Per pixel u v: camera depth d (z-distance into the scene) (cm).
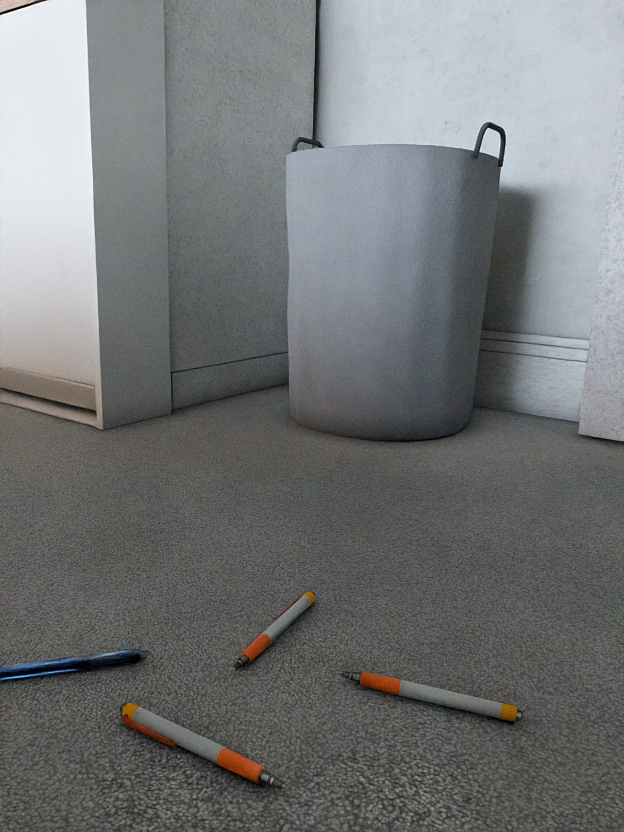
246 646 58.3
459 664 56.6
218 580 69.7
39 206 133.2
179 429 126.5
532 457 115.3
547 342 142.6
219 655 56.9
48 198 131.2
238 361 155.7
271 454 112.8
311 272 121.3
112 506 88.5
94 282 118.3
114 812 40.7
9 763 44.2
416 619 63.4
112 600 65.1
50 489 93.9
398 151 108.1
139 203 122.9
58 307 135.4
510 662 57.0
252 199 150.5
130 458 108.6
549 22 132.0
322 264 118.8
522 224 142.0
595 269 135.4
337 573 72.0
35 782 42.7
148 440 118.8
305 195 118.7
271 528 83.1
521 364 145.7
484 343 150.0
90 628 60.3
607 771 45.0
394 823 40.5
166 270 130.7
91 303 119.8
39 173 131.4
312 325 123.4
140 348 128.5
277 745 46.7
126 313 124.5
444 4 142.9
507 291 146.4
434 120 148.8
